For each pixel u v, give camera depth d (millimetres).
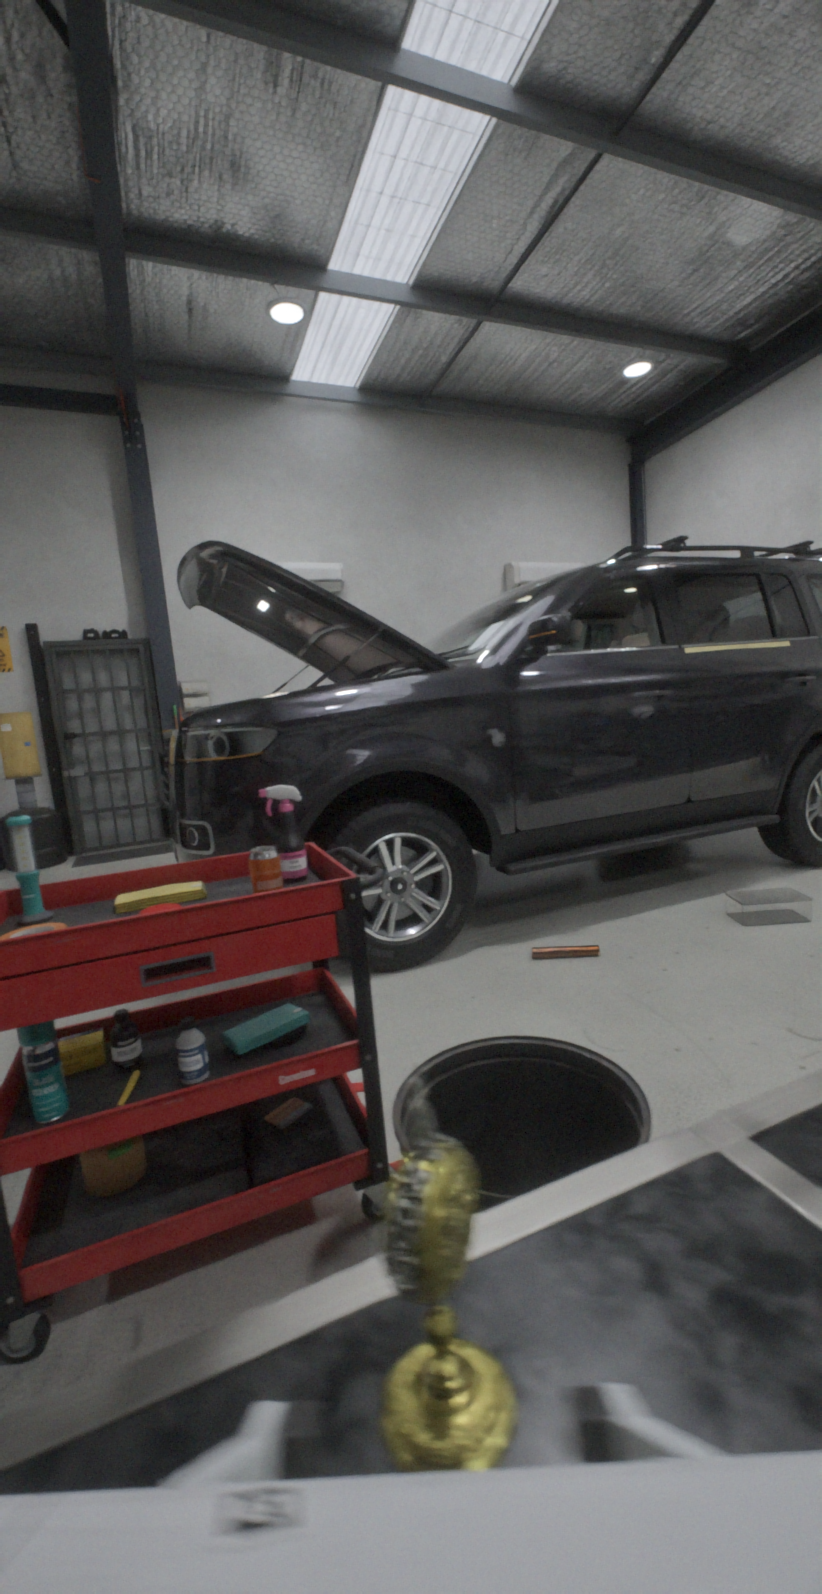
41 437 6026
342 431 7110
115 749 6526
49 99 3621
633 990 2467
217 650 6804
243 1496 113
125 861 5861
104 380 6183
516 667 2925
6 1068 2267
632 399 7714
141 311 5396
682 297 5906
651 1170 452
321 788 2576
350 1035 1506
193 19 3193
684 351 6609
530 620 3027
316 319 5806
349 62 3466
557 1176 1263
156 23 3312
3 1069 2262
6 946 1090
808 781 3719
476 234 4899
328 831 2749
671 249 5262
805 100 4069
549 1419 300
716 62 3783
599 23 3491
